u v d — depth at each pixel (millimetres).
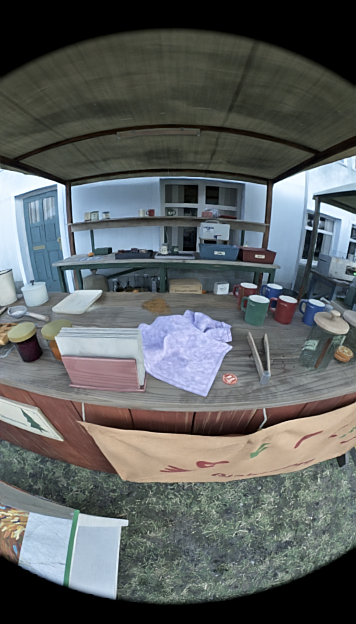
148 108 747
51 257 2849
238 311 735
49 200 2362
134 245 2614
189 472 573
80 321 651
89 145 1189
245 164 1592
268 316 700
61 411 448
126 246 2622
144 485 777
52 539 143
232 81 431
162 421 431
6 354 422
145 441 429
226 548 412
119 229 2499
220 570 291
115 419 438
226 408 366
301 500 578
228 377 419
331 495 533
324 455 583
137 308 749
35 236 2652
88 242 2591
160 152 1460
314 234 2248
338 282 1993
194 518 596
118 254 1959
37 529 152
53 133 848
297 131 771
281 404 364
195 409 369
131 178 2130
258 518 546
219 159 1558
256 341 552
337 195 1625
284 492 657
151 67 360
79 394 366
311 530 378
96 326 622
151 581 241
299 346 521
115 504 652
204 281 2845
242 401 359
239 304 733
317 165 1105
